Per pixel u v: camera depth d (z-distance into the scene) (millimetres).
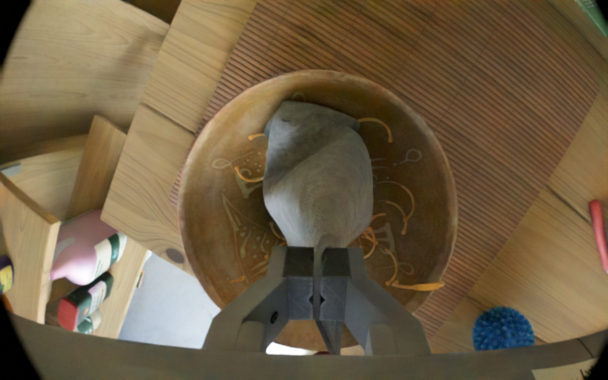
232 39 277
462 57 267
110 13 636
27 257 398
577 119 273
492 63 266
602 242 292
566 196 296
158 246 333
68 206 836
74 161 857
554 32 258
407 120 224
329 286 88
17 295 420
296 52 274
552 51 259
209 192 261
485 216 301
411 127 228
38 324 56
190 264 250
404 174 258
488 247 309
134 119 300
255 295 78
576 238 306
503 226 303
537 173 288
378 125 245
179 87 290
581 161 286
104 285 834
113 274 881
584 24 253
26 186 695
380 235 286
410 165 251
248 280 285
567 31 257
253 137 252
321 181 142
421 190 254
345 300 90
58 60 618
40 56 558
